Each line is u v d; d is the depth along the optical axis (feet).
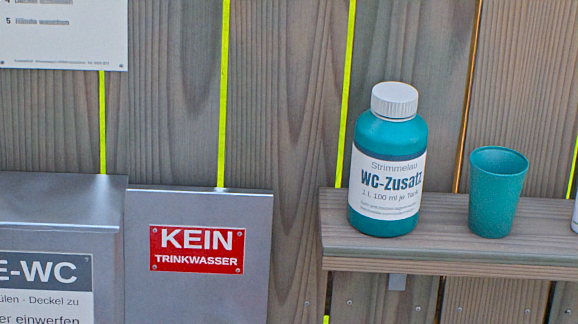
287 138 6.102
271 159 6.165
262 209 6.197
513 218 5.906
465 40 5.802
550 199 6.193
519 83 5.899
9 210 5.940
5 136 6.152
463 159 6.124
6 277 6.033
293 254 6.443
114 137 6.132
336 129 6.066
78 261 5.971
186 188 6.183
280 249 6.430
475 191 5.814
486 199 5.792
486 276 5.793
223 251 6.321
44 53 5.899
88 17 5.797
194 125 6.083
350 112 6.021
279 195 6.268
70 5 5.768
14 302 6.106
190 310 6.523
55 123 6.107
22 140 6.161
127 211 6.230
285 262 6.470
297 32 5.813
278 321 6.661
